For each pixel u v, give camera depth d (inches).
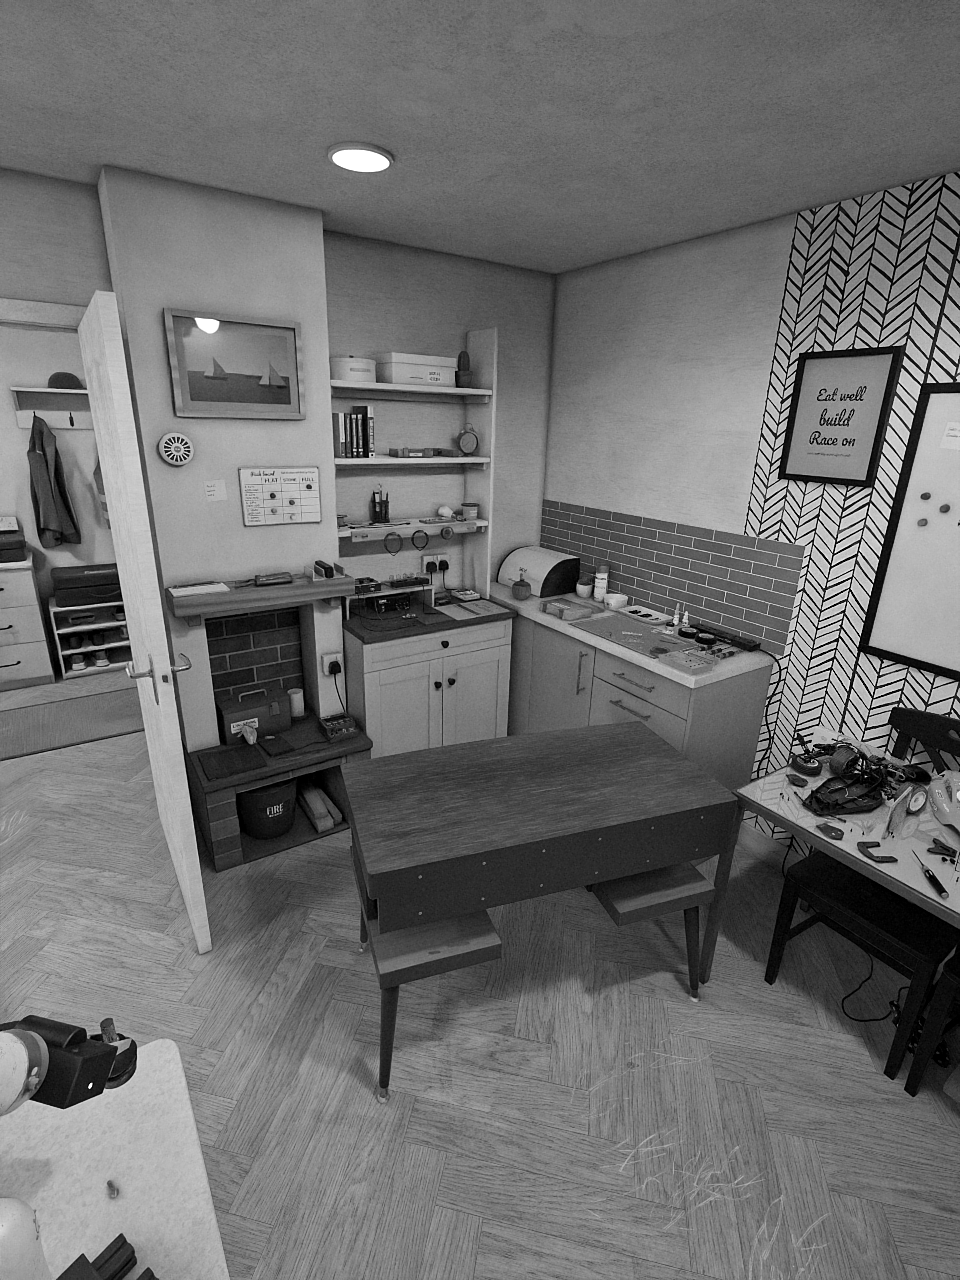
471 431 117.46
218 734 103.39
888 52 48.36
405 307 109.38
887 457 80.33
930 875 58.51
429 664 112.73
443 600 122.78
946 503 75.37
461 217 90.67
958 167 68.80
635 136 63.66
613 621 111.50
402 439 116.18
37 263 81.31
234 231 84.30
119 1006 76.28
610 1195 58.99
